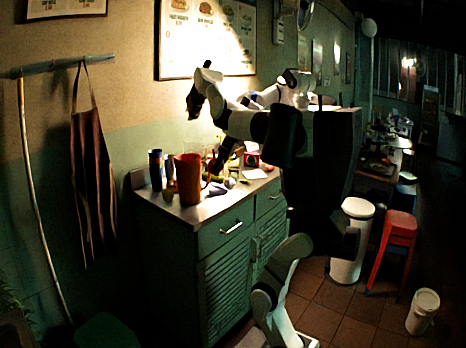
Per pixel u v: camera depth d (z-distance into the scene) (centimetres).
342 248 89.5
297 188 90.9
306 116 82.1
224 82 190.0
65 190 112.5
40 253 103.5
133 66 131.0
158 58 140.7
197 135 178.7
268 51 227.6
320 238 94.9
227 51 183.4
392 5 561.2
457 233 245.0
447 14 447.9
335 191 83.3
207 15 161.6
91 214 122.3
